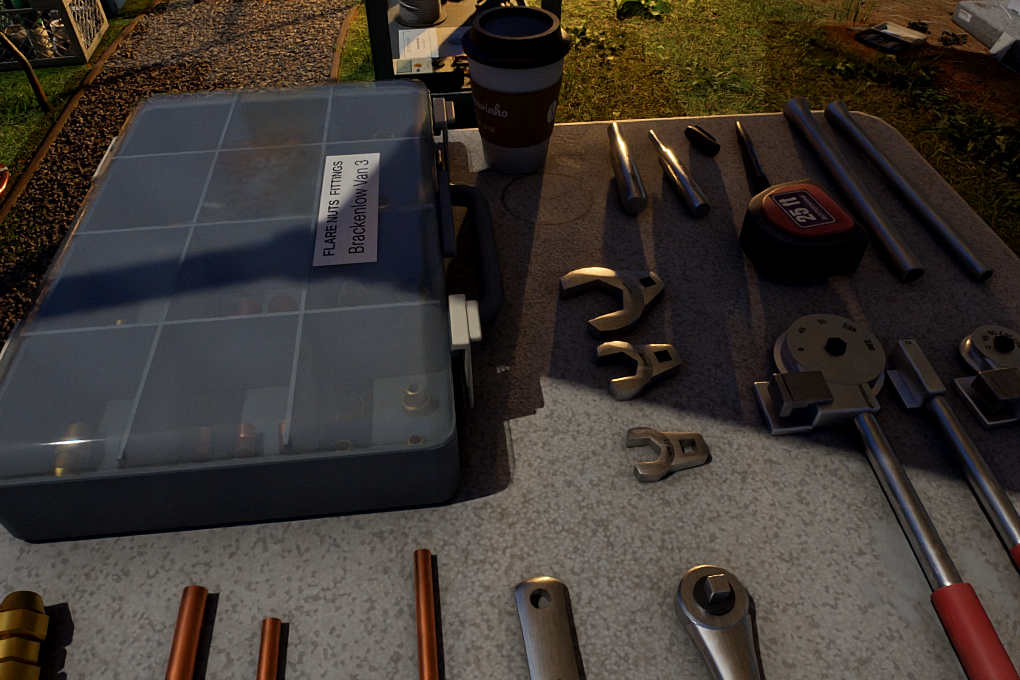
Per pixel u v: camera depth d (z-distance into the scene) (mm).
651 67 2477
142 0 2932
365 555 395
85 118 2239
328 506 402
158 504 382
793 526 408
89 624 365
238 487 380
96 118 2228
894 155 691
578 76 2336
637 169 636
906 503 398
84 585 380
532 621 359
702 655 347
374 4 1682
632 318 512
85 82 2393
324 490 391
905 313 533
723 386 482
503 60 572
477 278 513
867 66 2429
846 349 475
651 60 2524
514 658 356
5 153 2088
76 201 1918
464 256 578
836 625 367
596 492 424
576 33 2633
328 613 371
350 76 2427
